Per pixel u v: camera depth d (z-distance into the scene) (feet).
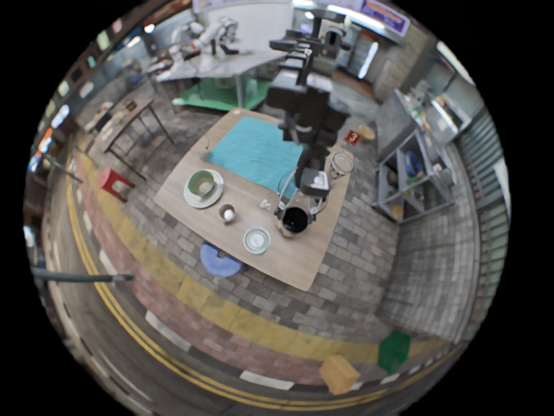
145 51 5.614
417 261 2.775
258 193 1.866
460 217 1.431
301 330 3.270
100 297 2.698
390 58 4.280
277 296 3.617
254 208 1.801
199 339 2.989
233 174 1.940
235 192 1.857
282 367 2.773
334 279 3.803
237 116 2.352
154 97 6.975
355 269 3.895
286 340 3.160
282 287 3.705
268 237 1.628
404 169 3.315
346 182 1.993
